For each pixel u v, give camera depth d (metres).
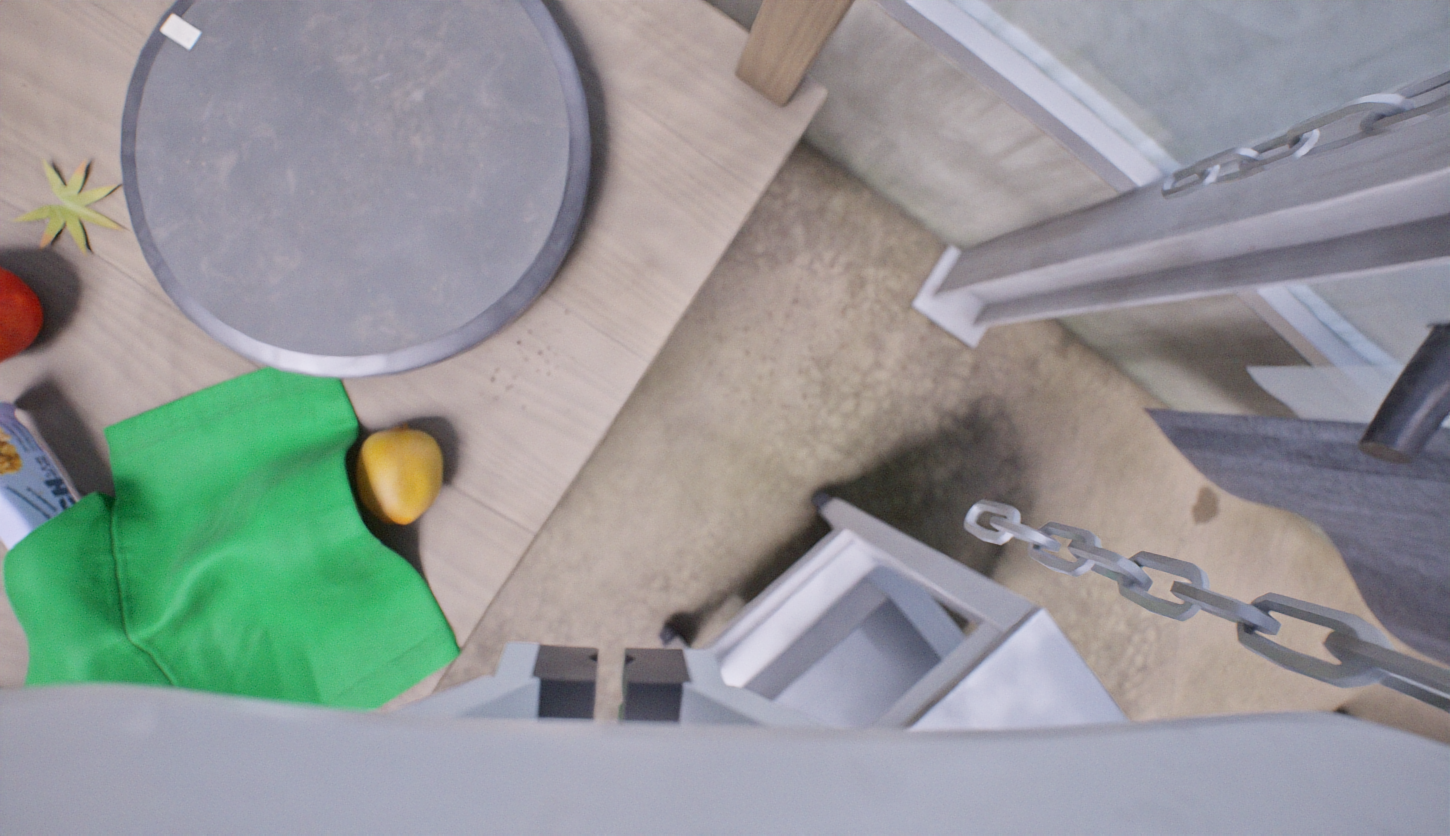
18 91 0.436
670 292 0.495
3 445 0.409
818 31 0.393
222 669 0.434
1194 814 0.061
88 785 0.053
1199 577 0.166
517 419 0.484
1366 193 0.532
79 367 0.445
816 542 1.341
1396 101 0.192
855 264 1.335
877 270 1.341
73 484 0.446
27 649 0.446
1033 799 0.064
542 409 0.486
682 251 0.495
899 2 0.840
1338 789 0.068
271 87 0.417
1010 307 1.255
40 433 0.443
